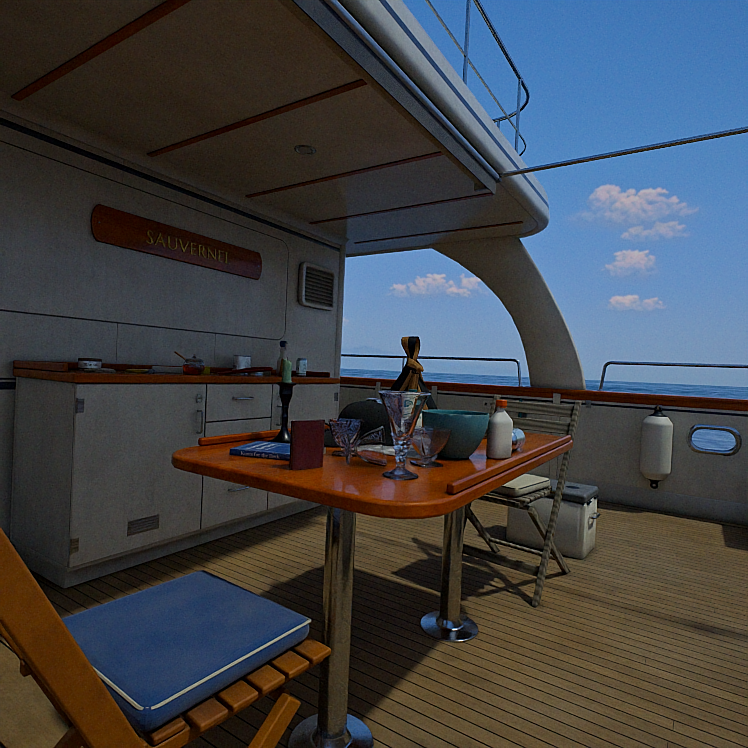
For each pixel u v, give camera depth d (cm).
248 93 203.9
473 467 118.7
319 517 313.1
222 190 313.8
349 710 137.9
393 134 233.3
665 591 226.5
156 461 225.4
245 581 216.3
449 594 182.1
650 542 294.7
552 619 195.1
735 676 163.0
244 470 103.6
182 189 292.0
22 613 48.2
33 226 227.7
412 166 268.6
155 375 221.9
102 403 203.6
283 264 365.0
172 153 266.5
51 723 128.0
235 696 73.6
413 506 84.5
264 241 348.1
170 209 285.5
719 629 193.7
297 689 145.8
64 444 199.2
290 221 368.4
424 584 221.6
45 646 49.9
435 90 196.6
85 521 200.1
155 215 277.9
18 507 221.3
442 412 141.5
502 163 264.5
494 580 229.5
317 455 109.4
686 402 360.7
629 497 380.0
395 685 149.7
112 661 73.6
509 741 129.1
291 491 95.1
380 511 84.5
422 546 269.6
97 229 250.1
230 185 310.1
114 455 208.9
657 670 164.1
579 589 224.1
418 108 188.4
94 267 251.3
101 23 165.8
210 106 215.7
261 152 259.8
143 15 160.4
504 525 314.4
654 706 145.9
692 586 233.6
